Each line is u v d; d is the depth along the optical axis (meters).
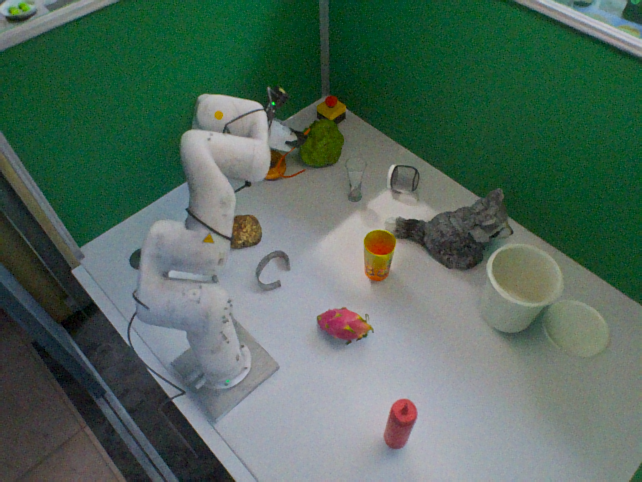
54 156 1.217
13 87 1.061
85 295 2.241
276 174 1.547
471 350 1.242
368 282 1.357
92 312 2.264
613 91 1.048
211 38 1.333
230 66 1.432
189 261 0.951
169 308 0.952
